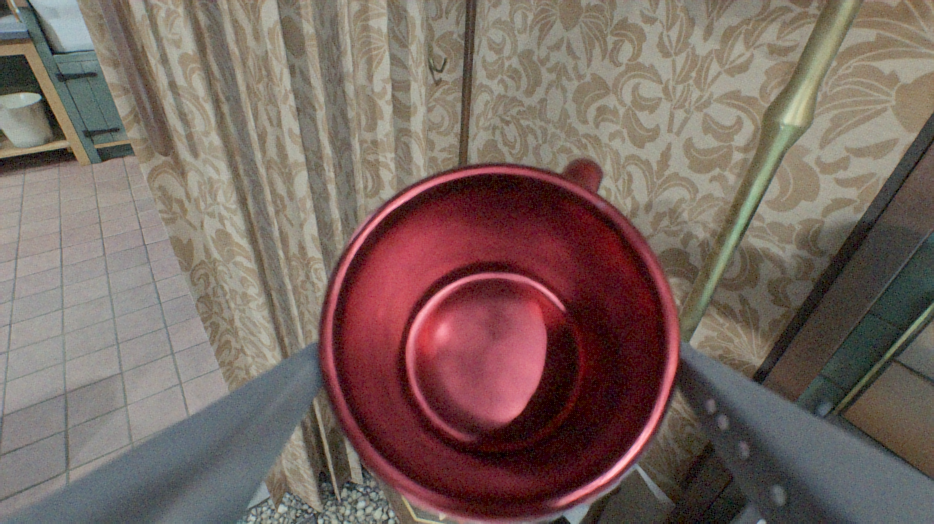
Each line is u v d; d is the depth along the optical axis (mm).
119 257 2054
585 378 179
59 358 1602
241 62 571
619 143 677
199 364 1617
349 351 119
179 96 586
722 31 518
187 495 67
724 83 534
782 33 473
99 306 1810
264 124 661
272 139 676
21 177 2552
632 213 698
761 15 483
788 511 70
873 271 464
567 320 189
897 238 440
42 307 1787
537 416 176
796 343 550
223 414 88
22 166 2650
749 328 604
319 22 680
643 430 102
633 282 123
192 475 70
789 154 502
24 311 1765
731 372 101
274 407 92
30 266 1971
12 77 2754
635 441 102
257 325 814
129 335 1701
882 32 411
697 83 559
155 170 644
